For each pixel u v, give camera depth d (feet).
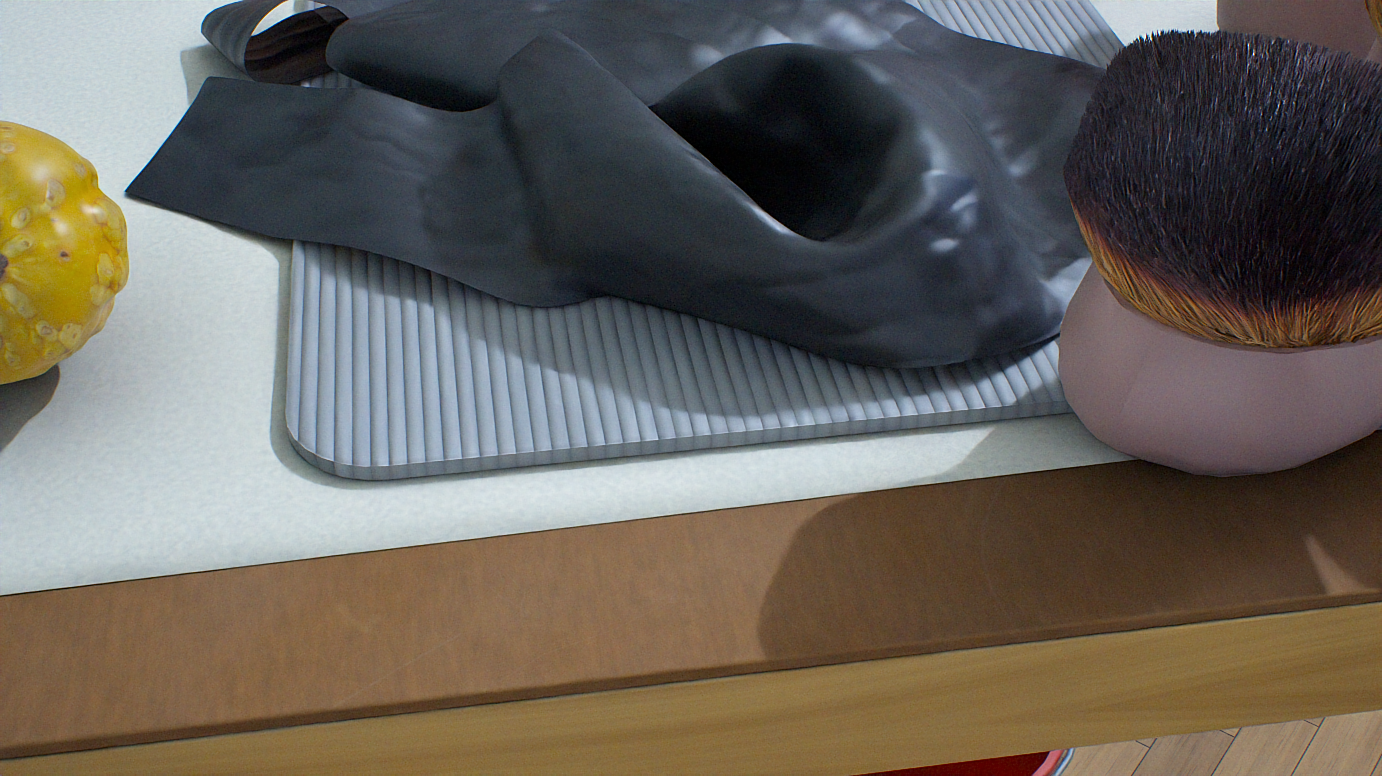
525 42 1.632
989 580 1.196
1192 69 1.192
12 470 1.283
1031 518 1.247
